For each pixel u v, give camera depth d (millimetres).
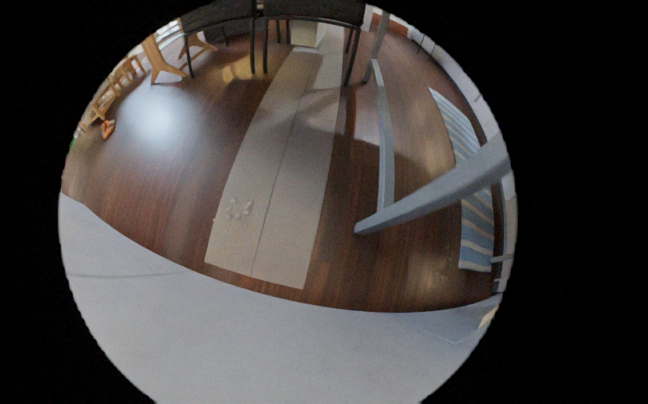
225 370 114
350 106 735
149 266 339
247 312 302
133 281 213
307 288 584
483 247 577
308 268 597
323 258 603
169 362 88
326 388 109
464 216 613
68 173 802
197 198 648
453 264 579
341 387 109
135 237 618
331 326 310
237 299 364
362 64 837
